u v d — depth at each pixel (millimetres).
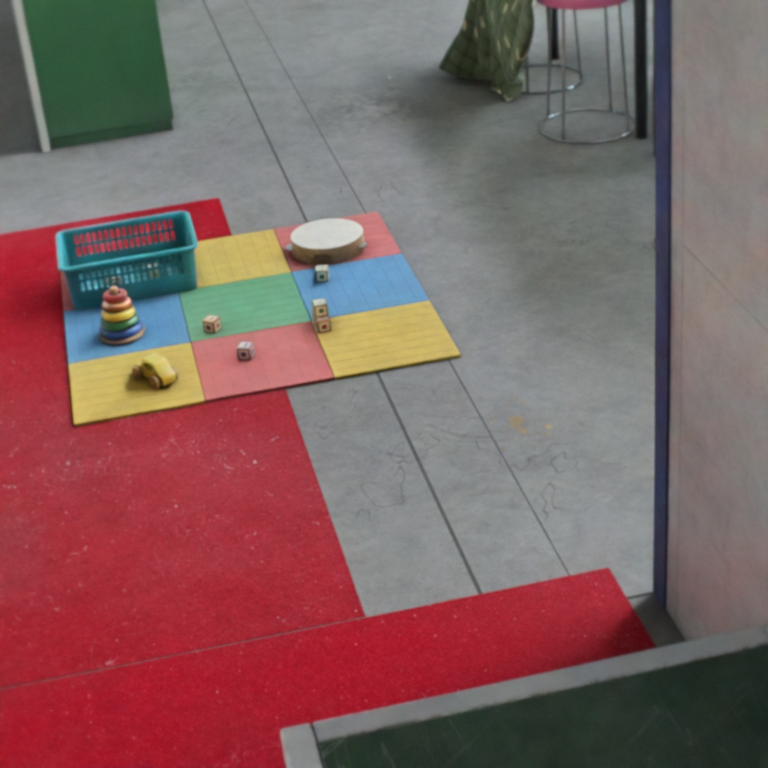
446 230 4212
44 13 4827
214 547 2998
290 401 3471
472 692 1431
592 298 3786
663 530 2637
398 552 2936
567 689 1424
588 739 1364
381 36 5831
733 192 2073
